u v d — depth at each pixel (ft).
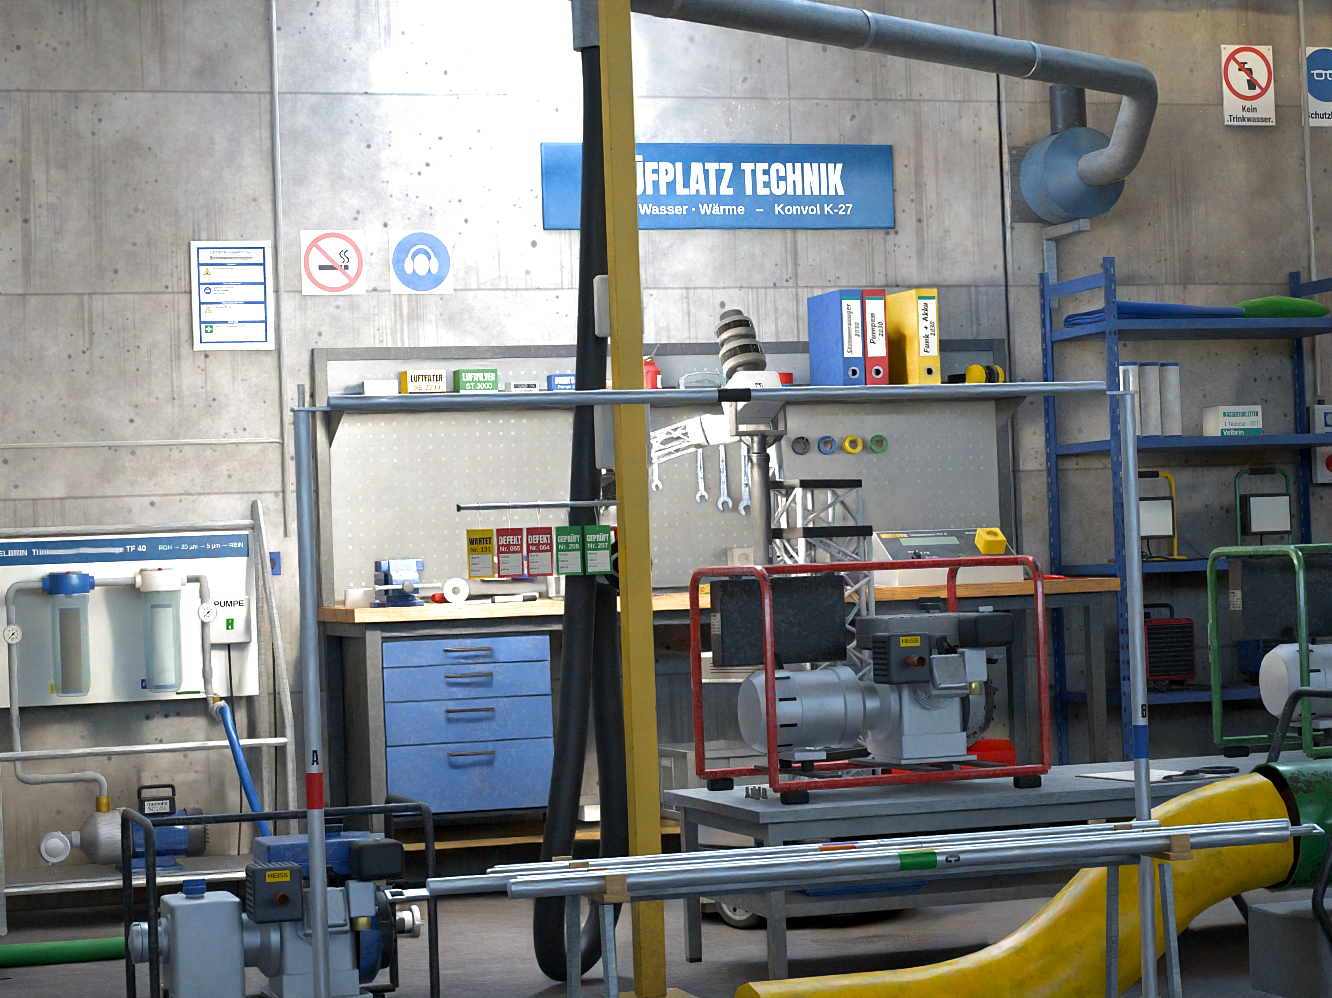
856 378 30.148
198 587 28.818
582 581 21.956
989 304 31.875
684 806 23.361
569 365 30.309
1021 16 32.107
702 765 23.265
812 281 31.274
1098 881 17.752
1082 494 32.127
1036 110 32.121
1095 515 32.165
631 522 21.513
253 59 29.570
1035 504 31.956
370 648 27.360
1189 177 32.649
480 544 21.265
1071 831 15.165
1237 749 24.697
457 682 27.609
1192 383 32.572
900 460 31.363
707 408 30.738
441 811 27.521
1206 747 32.472
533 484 30.152
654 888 13.857
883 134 31.574
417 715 27.484
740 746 30.182
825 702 22.493
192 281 29.267
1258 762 24.064
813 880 14.477
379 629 27.391
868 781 21.990
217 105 29.445
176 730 29.113
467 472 29.949
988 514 31.644
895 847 14.610
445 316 30.071
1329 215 33.161
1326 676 23.793
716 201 30.941
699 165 30.899
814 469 31.069
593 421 22.009
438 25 30.152
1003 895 22.061
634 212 21.600
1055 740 31.932
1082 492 32.128
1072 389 17.056
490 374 29.177
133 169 29.174
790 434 31.002
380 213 29.905
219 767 29.227
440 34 30.155
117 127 29.140
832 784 21.894
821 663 26.168
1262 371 32.838
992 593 29.066
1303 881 18.076
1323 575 24.556
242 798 28.882
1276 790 18.060
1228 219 32.776
